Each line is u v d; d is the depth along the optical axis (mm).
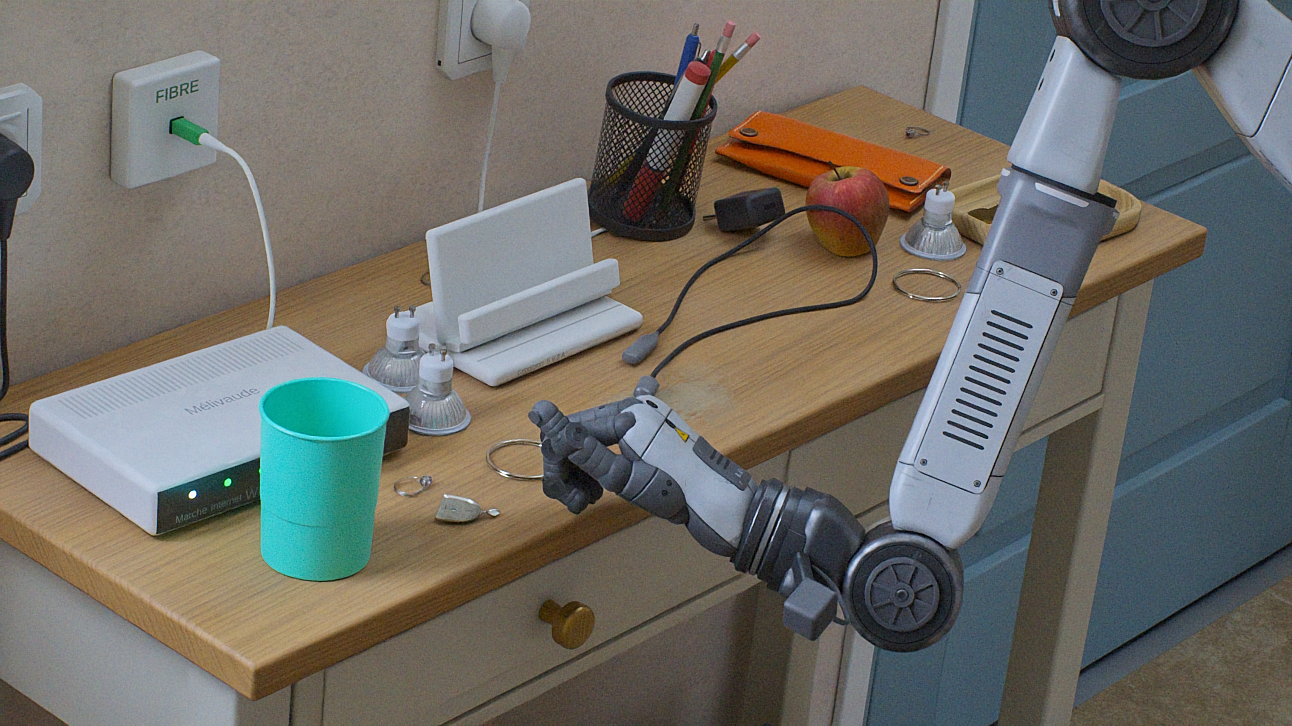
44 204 2022
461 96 2289
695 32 2324
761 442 2090
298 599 1850
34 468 1954
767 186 2445
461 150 2311
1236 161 3260
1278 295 3445
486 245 2135
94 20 1995
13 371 2056
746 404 2122
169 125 2047
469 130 2310
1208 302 3324
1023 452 3142
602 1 2370
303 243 2220
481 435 2048
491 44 2255
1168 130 3106
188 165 2074
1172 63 1846
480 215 2129
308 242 2224
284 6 2118
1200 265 3279
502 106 2328
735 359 2179
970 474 1891
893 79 2705
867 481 2266
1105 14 1840
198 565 1873
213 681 1839
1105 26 1844
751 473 2152
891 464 2282
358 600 1856
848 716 3037
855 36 2638
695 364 2167
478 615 1971
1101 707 3369
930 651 3138
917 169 2447
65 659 1959
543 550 1949
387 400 1996
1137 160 3082
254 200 2166
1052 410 2441
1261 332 3448
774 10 2538
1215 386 3412
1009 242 1878
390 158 2256
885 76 2694
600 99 2412
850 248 2332
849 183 2316
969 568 3160
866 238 2305
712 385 2141
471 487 1986
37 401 1952
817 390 2150
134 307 2118
